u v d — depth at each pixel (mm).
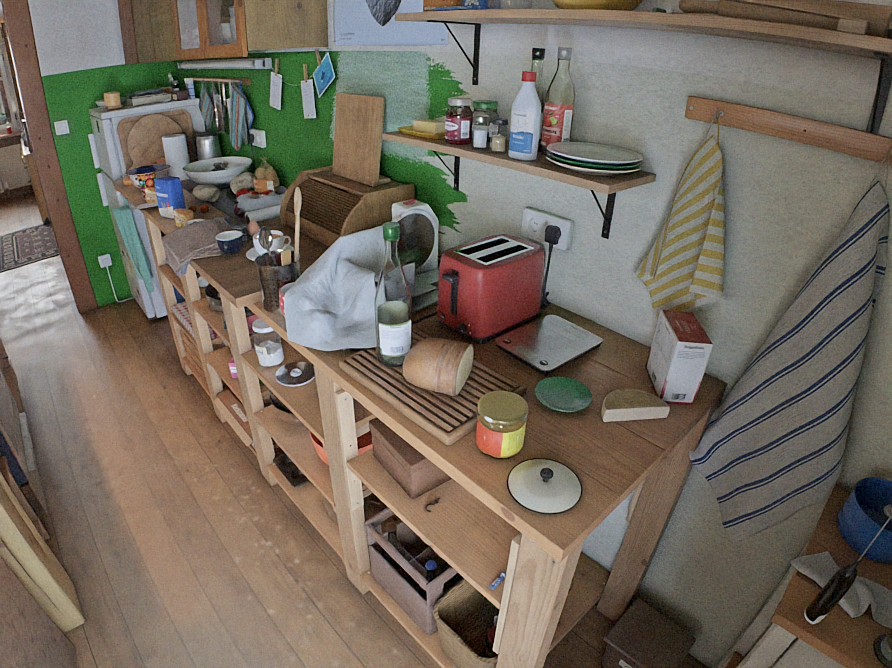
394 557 1350
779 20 707
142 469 2048
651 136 1041
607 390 1069
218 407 2196
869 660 623
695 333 986
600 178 992
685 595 1387
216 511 1891
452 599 1324
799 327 870
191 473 2053
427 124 1335
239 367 1757
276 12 1575
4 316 3151
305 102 1975
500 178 1394
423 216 1416
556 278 1371
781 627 728
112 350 2835
